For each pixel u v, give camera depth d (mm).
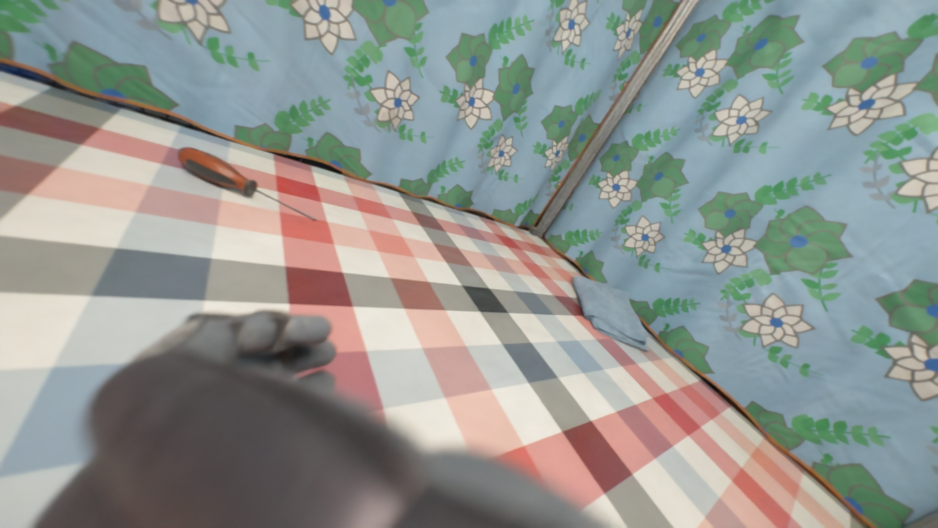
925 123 403
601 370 396
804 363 468
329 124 498
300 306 248
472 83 545
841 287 452
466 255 495
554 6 526
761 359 507
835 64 473
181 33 370
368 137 511
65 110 311
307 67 435
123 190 260
